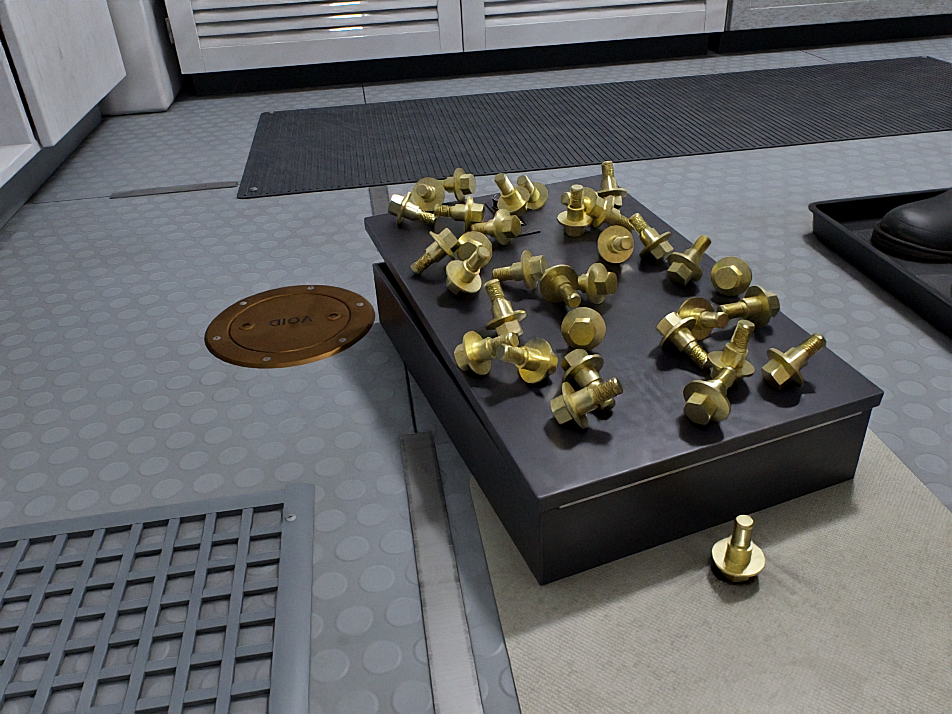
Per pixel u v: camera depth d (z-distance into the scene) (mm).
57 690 481
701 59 1894
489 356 570
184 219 1146
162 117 1654
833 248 953
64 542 584
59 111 1229
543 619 508
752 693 457
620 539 539
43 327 882
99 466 666
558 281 643
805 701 451
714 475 543
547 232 762
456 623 508
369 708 461
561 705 456
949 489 596
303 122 1555
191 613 521
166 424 713
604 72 1824
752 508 578
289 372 779
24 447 693
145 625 514
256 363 790
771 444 550
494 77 1831
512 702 461
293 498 612
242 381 769
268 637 508
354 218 1120
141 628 519
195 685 480
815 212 963
